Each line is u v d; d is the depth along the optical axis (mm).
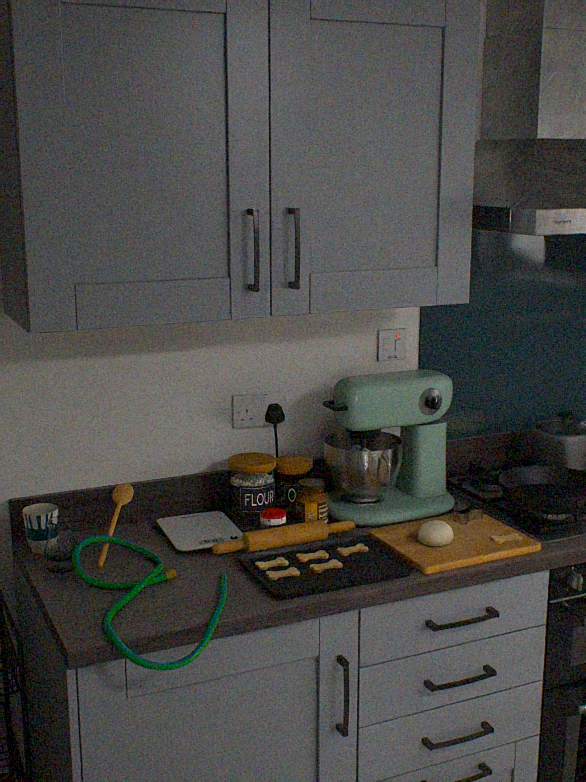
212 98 2045
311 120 2146
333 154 2183
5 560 2377
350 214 2230
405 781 2254
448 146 2289
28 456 2349
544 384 2949
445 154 2290
